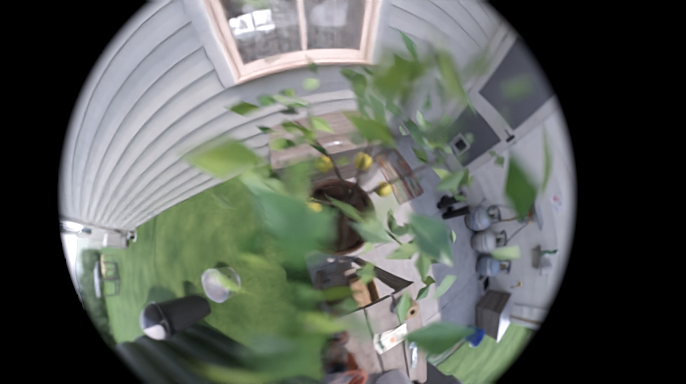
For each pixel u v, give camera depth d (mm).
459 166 1096
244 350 566
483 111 494
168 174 770
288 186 180
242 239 170
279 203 110
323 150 287
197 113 517
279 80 575
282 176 825
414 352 168
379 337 226
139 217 935
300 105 267
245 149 82
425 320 658
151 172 611
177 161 729
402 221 1074
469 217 914
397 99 69
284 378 399
